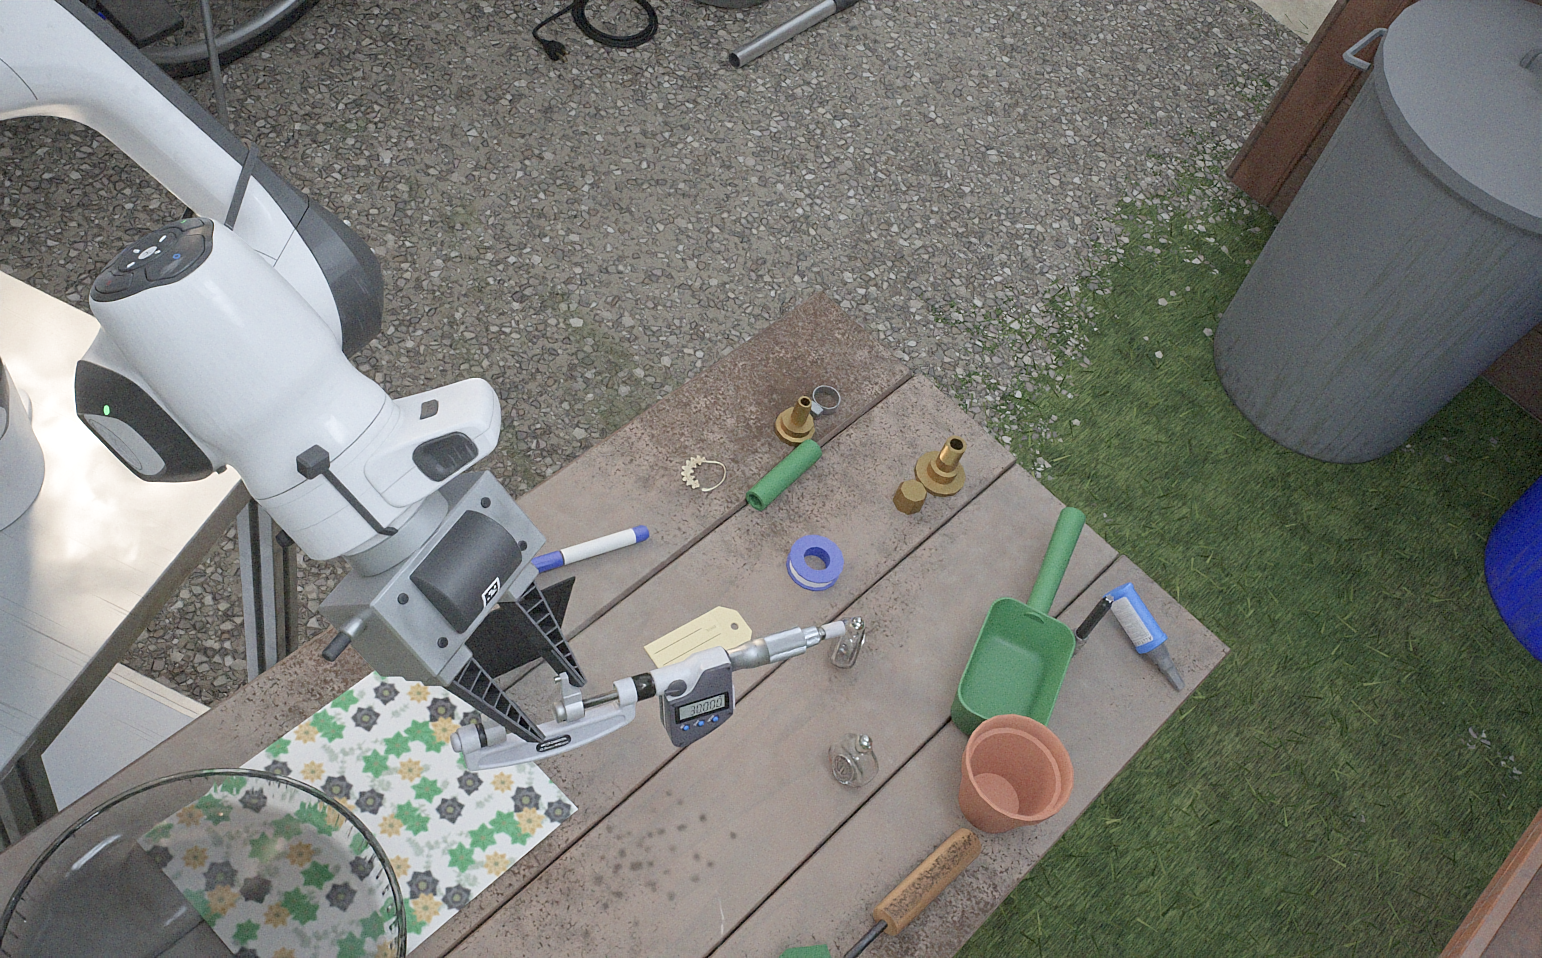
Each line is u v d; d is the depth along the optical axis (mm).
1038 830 1444
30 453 1375
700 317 2801
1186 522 2795
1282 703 2634
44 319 1482
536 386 2643
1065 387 2903
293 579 1713
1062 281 3047
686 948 1315
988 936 2301
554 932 1299
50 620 1329
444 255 2748
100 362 881
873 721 1467
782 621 1502
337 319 943
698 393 1625
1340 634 2737
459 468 869
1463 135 2396
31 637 1318
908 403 1680
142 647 2254
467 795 1342
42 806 1369
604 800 1368
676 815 1375
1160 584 2710
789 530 1560
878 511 1596
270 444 841
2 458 1328
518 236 2807
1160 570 2726
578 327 2729
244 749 1324
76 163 2678
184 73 2769
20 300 1487
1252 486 2874
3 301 1482
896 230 3022
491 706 938
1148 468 2838
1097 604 1490
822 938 1345
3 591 1334
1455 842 2564
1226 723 2588
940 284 2972
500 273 2752
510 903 1303
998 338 2932
